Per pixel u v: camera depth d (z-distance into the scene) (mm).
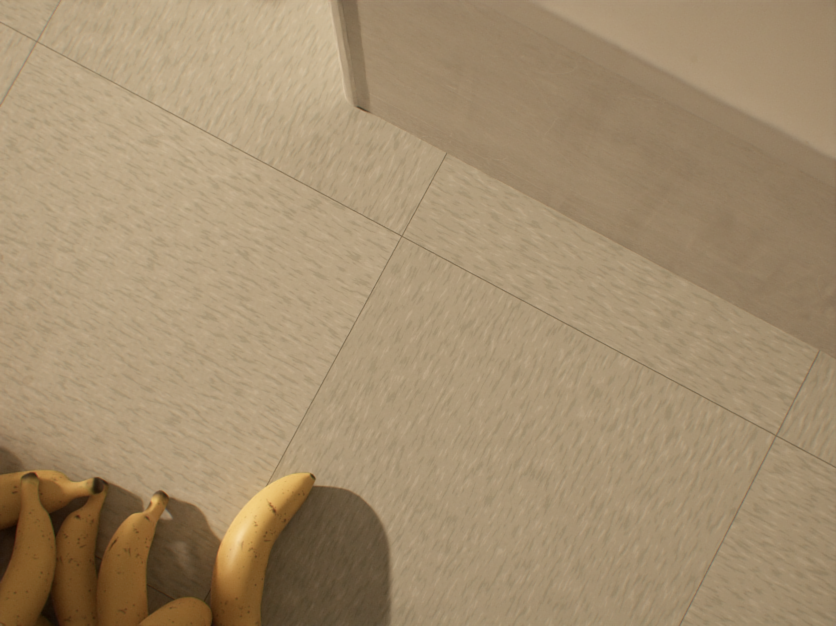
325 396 1226
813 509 1218
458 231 1240
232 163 1245
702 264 1159
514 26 862
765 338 1231
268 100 1250
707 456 1222
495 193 1243
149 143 1246
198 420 1224
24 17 1257
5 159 1245
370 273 1236
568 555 1214
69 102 1250
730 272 1138
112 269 1236
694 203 1014
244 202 1242
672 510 1217
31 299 1233
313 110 1250
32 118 1248
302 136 1247
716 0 797
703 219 1039
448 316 1233
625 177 1040
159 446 1222
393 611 1209
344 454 1221
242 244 1238
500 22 868
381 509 1217
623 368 1229
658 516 1217
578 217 1221
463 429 1223
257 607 1180
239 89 1251
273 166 1245
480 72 981
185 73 1252
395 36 1003
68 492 1189
